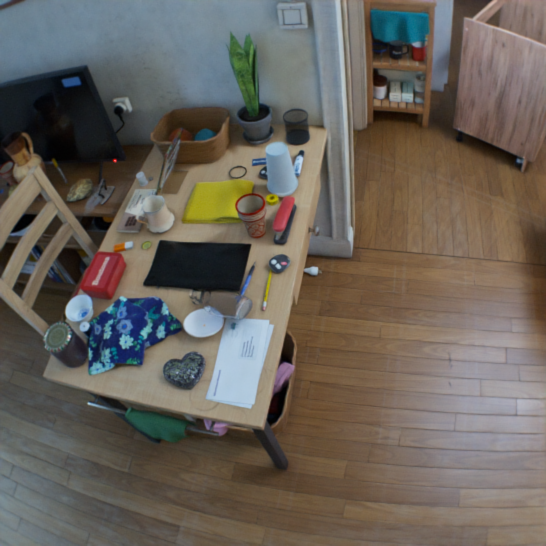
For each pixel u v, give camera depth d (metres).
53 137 1.607
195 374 1.056
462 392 1.674
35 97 1.444
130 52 1.443
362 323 1.926
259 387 1.039
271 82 1.464
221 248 1.281
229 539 1.461
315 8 1.188
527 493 1.376
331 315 1.970
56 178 1.760
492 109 2.176
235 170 1.486
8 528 1.511
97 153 1.644
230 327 1.141
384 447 1.600
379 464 1.564
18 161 1.522
